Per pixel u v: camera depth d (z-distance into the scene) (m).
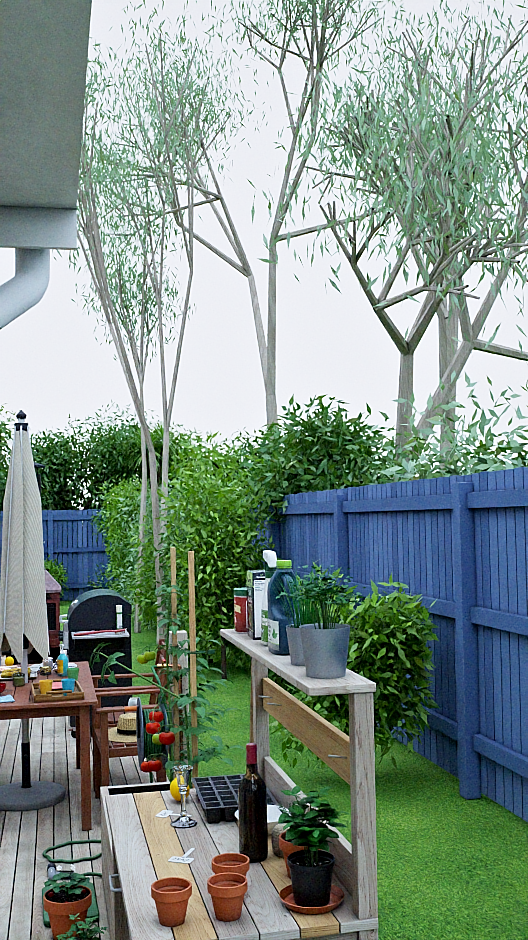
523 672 5.067
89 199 10.831
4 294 1.996
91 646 7.397
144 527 14.324
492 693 5.433
